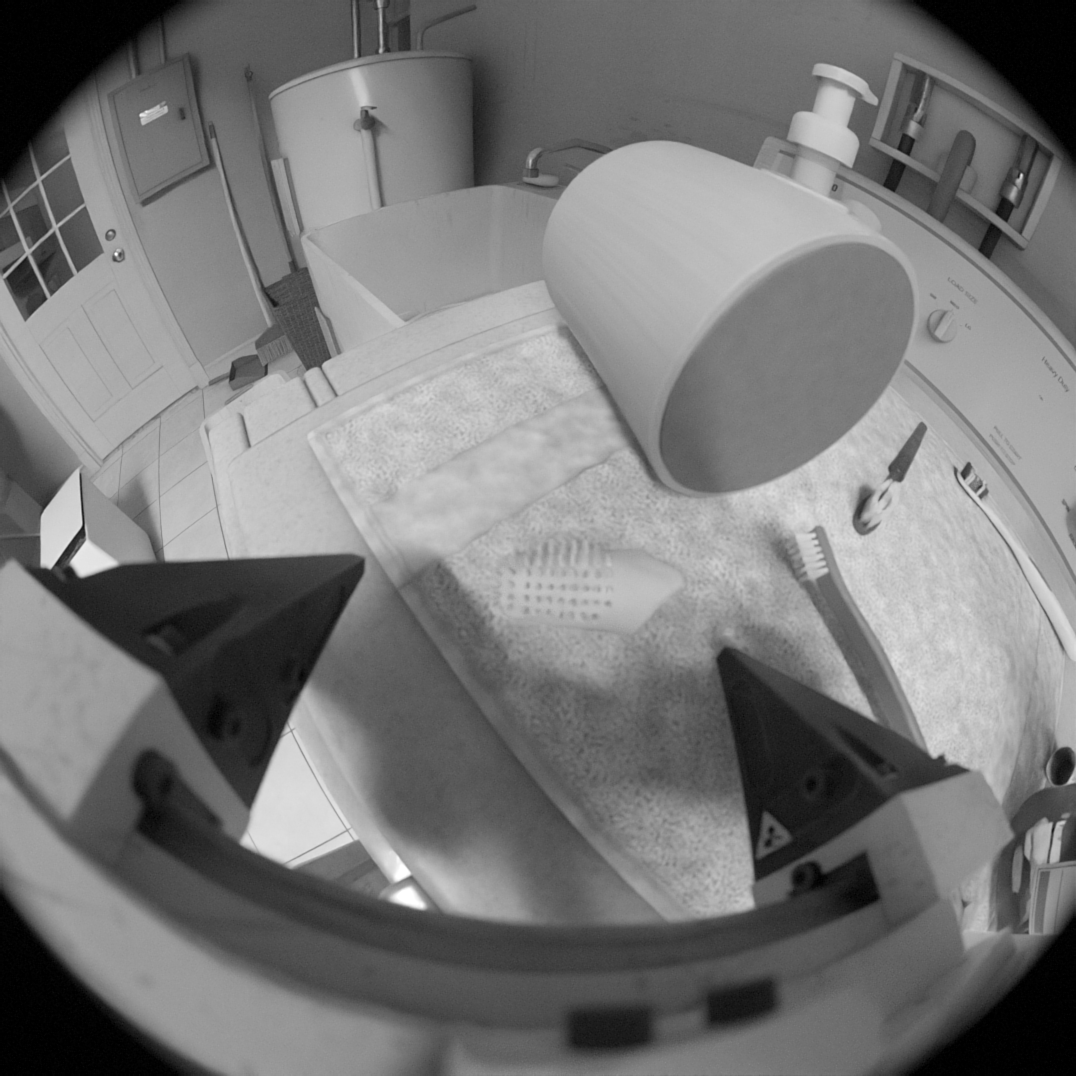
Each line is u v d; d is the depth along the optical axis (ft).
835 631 0.401
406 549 0.432
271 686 0.171
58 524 2.038
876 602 0.422
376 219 2.007
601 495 0.479
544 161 2.290
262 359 5.300
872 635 0.322
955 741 0.314
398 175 1.994
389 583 0.425
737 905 0.251
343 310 1.717
